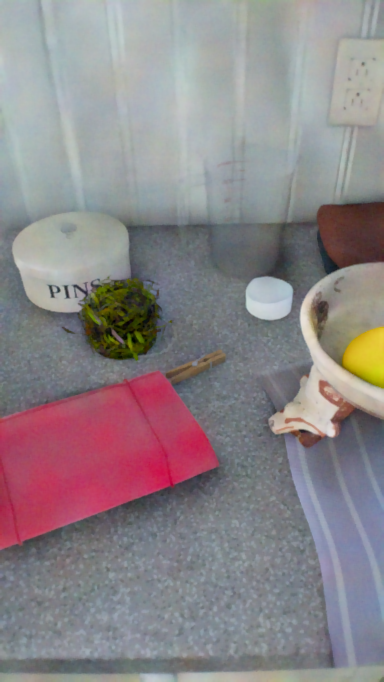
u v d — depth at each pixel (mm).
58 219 700
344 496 448
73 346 606
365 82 675
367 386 378
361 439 495
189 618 375
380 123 717
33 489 412
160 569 404
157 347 601
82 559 411
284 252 751
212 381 559
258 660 361
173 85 681
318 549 412
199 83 680
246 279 701
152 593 390
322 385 438
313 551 412
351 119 708
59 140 728
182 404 489
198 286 691
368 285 503
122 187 778
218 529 429
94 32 637
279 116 711
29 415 503
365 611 374
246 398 539
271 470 472
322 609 378
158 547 418
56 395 547
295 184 779
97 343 578
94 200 792
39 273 615
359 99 688
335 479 461
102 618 376
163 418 474
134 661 359
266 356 586
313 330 432
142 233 800
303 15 626
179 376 553
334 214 714
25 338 618
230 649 359
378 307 510
